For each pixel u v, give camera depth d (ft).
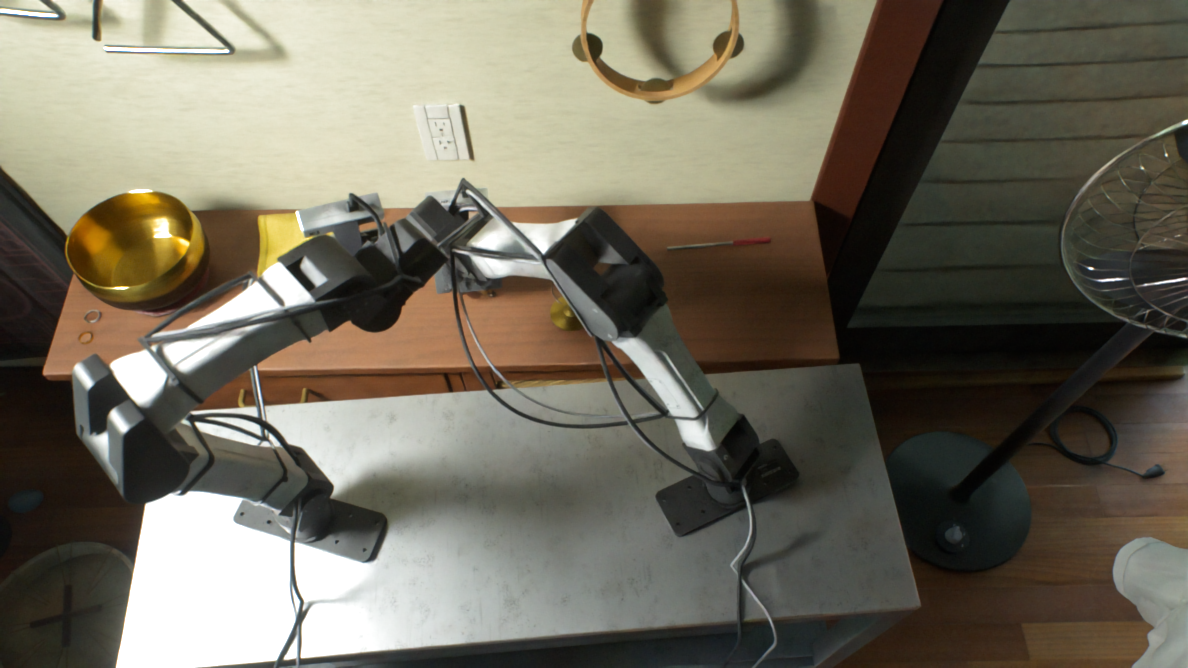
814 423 4.073
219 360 2.589
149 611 3.657
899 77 4.035
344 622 3.639
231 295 4.481
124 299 4.113
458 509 3.868
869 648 5.754
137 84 4.024
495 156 4.497
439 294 4.493
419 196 4.766
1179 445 6.441
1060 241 3.596
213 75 3.982
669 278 4.548
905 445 6.369
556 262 2.991
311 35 3.795
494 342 4.363
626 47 3.896
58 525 6.111
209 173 4.565
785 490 3.919
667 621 3.647
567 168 4.592
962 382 6.582
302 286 2.777
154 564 3.749
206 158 4.464
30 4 3.672
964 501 6.067
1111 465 6.323
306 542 3.751
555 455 3.990
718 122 4.325
